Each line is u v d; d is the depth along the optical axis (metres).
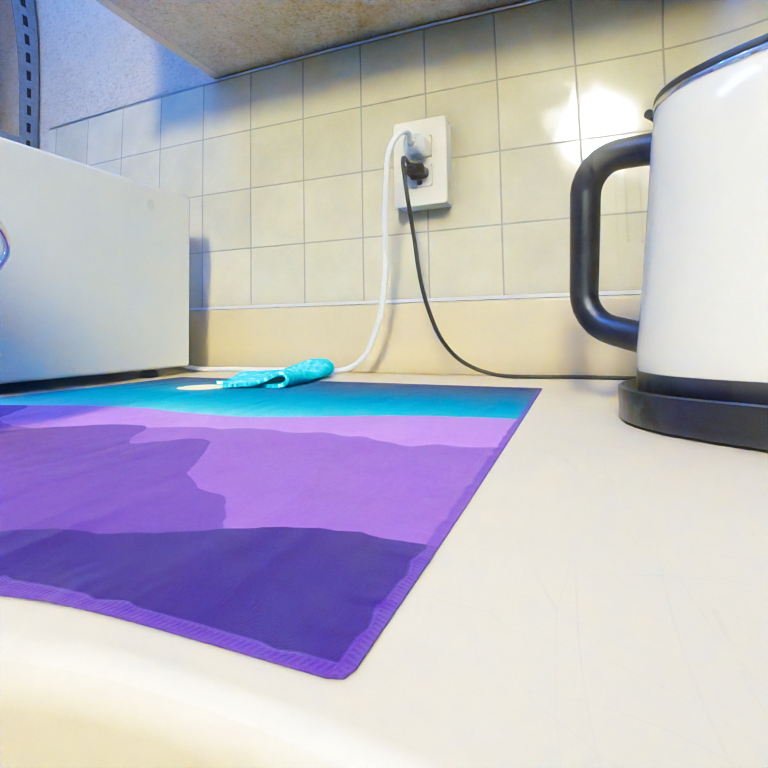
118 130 0.962
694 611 0.109
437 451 0.251
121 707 0.090
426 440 0.276
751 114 0.266
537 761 0.074
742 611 0.111
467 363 0.617
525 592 0.116
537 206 0.651
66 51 1.052
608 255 0.616
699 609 0.110
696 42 0.588
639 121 0.608
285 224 0.801
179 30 0.726
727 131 0.272
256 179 0.827
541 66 0.656
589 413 0.359
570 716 0.081
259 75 0.835
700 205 0.279
